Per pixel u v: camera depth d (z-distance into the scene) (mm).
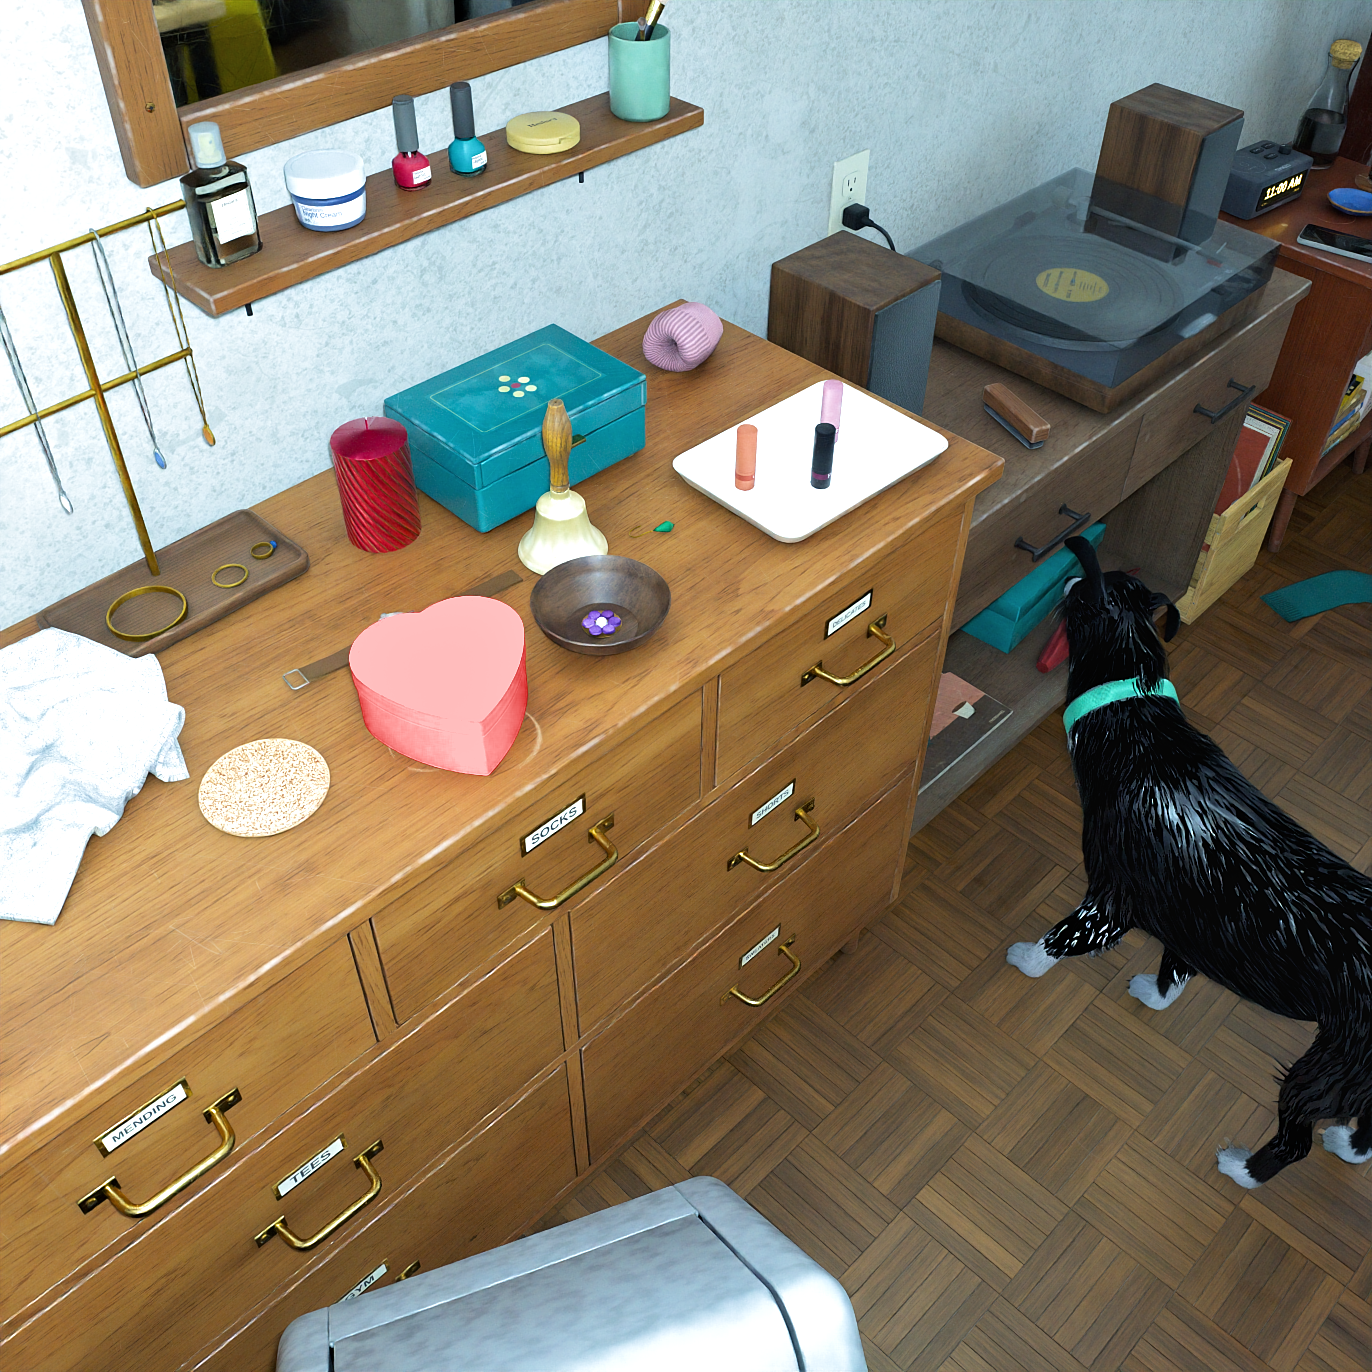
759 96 1554
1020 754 2267
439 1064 1206
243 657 1154
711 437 1399
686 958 1478
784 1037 1877
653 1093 1605
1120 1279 1637
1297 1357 1568
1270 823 1538
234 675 1138
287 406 1300
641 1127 1636
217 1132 1016
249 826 1014
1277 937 1499
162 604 1190
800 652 1306
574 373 1312
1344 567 2638
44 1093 859
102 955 936
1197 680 2401
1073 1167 1742
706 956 1512
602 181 1447
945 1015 1905
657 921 1377
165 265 1102
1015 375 1799
